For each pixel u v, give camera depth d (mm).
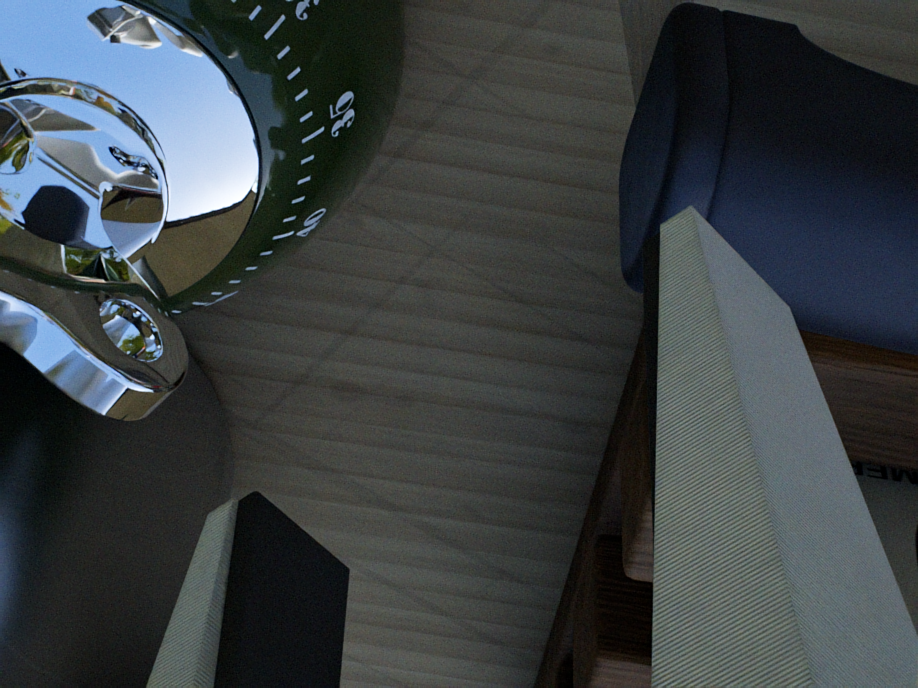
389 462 442
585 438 438
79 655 362
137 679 370
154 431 404
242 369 431
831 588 146
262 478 445
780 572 141
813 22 387
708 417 156
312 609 189
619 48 391
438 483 445
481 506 448
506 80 395
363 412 436
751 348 165
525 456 441
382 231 413
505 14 388
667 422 159
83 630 366
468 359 428
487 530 451
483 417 436
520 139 401
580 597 437
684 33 275
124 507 388
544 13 387
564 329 424
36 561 368
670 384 161
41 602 363
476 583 459
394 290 420
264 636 183
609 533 435
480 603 462
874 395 378
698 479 152
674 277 170
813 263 269
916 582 375
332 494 447
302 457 442
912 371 377
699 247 171
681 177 265
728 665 138
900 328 274
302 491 447
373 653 471
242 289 420
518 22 388
